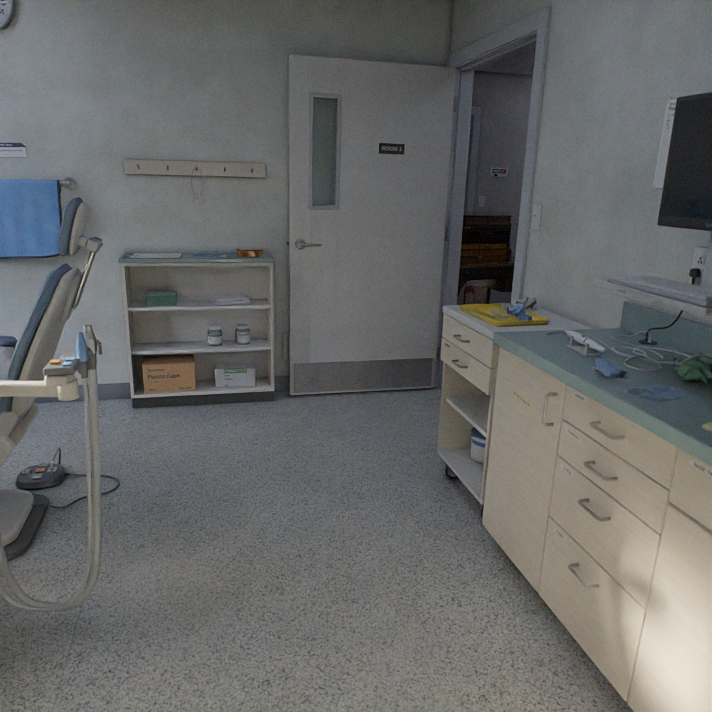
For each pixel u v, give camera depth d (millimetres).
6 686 1632
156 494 2661
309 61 3389
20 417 2401
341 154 3572
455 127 3735
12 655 1739
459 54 3507
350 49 3550
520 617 1965
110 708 1577
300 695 1639
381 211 3723
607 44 2255
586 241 2435
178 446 3145
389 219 3749
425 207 3782
